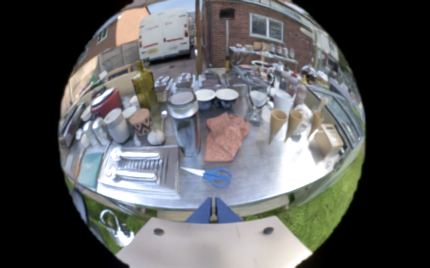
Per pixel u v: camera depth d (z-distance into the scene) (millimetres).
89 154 376
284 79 682
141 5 782
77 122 518
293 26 2266
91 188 275
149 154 348
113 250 426
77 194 326
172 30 3506
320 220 698
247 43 3029
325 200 862
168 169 342
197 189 327
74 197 273
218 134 417
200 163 384
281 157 385
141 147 396
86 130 362
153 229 53
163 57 4172
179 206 291
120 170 301
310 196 705
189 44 4201
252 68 1352
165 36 3641
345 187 829
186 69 3595
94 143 424
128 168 337
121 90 732
